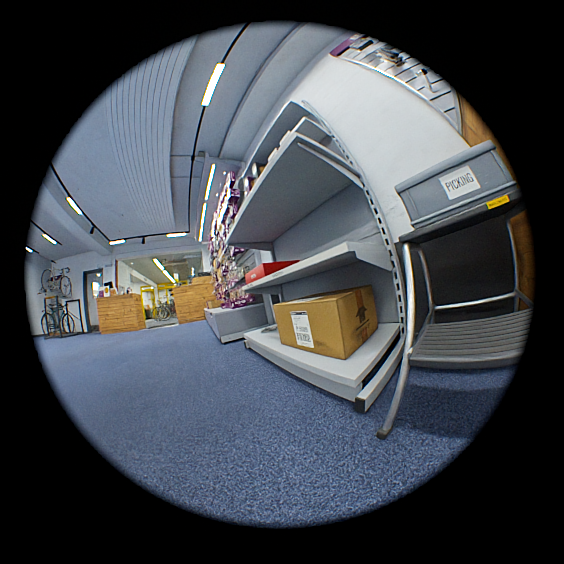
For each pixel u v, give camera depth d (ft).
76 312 5.729
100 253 8.399
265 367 2.409
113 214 6.358
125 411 0.706
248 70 1.900
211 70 1.468
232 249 5.722
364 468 0.298
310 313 1.713
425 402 0.590
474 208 0.367
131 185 4.801
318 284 3.160
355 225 2.244
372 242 2.038
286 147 1.298
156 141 3.372
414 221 0.860
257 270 3.109
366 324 1.665
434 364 0.412
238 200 6.531
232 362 2.795
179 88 1.725
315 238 3.067
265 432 0.903
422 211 0.788
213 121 4.097
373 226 1.975
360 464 0.347
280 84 2.491
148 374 1.979
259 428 0.963
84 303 6.759
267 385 1.803
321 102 2.019
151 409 0.981
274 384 1.807
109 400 0.718
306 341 1.808
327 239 2.803
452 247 1.066
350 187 2.157
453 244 1.047
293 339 2.043
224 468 0.433
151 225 9.264
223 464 0.475
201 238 12.900
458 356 0.310
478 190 0.296
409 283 0.856
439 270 1.268
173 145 4.487
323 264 1.794
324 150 1.375
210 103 3.081
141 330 8.886
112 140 1.775
